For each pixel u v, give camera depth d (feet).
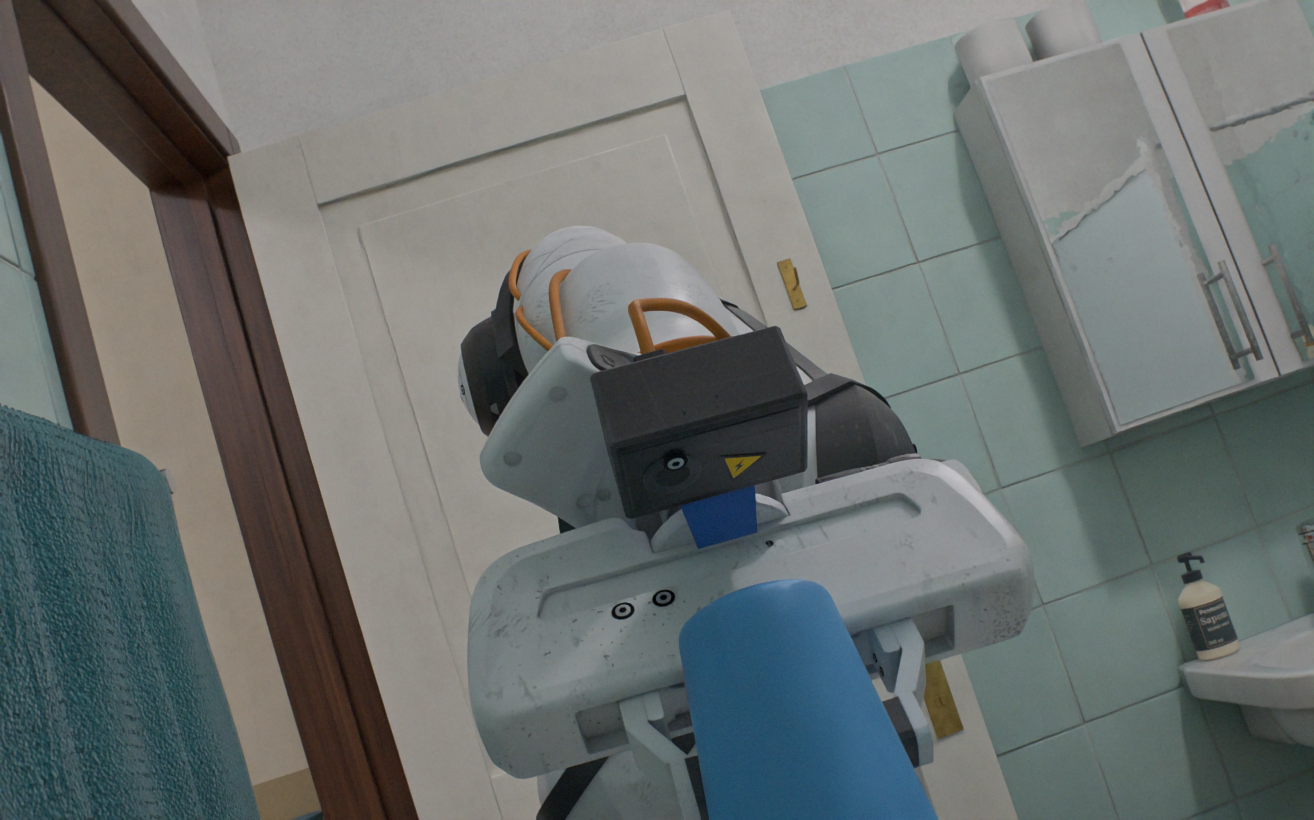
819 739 1.100
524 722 1.315
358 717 5.899
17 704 1.701
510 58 6.850
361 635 5.961
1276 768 6.452
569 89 6.293
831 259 6.758
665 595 1.411
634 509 1.367
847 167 6.848
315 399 5.971
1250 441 6.730
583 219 6.205
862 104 6.912
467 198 6.189
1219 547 6.626
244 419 6.093
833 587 1.378
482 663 1.361
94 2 4.560
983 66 6.629
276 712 6.227
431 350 6.057
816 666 1.144
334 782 5.844
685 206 6.245
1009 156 6.403
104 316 6.496
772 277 6.195
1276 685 5.436
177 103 5.501
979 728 5.899
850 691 1.145
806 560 1.421
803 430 1.333
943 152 6.895
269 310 6.029
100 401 3.234
